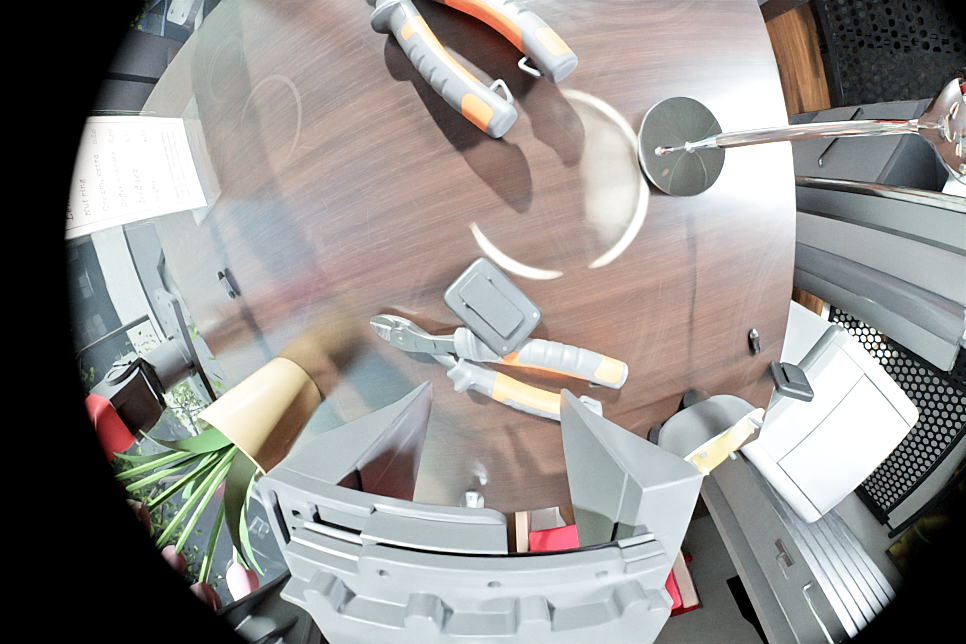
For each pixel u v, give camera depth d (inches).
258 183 5.59
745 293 7.53
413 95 5.40
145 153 2.85
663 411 8.92
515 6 4.09
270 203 5.83
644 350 7.91
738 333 8.02
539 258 6.82
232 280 6.45
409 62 5.12
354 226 6.28
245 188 5.57
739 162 6.24
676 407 8.91
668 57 5.36
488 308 6.15
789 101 30.85
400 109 5.48
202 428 3.97
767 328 8.09
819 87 29.70
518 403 7.11
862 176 13.83
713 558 57.70
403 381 7.89
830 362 14.22
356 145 5.64
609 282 7.12
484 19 4.44
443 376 7.86
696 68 5.44
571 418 4.17
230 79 4.35
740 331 8.00
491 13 4.16
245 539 2.94
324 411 8.41
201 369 7.65
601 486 2.77
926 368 17.48
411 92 5.37
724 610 38.17
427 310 7.12
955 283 6.04
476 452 9.16
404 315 7.14
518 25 4.19
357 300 6.93
